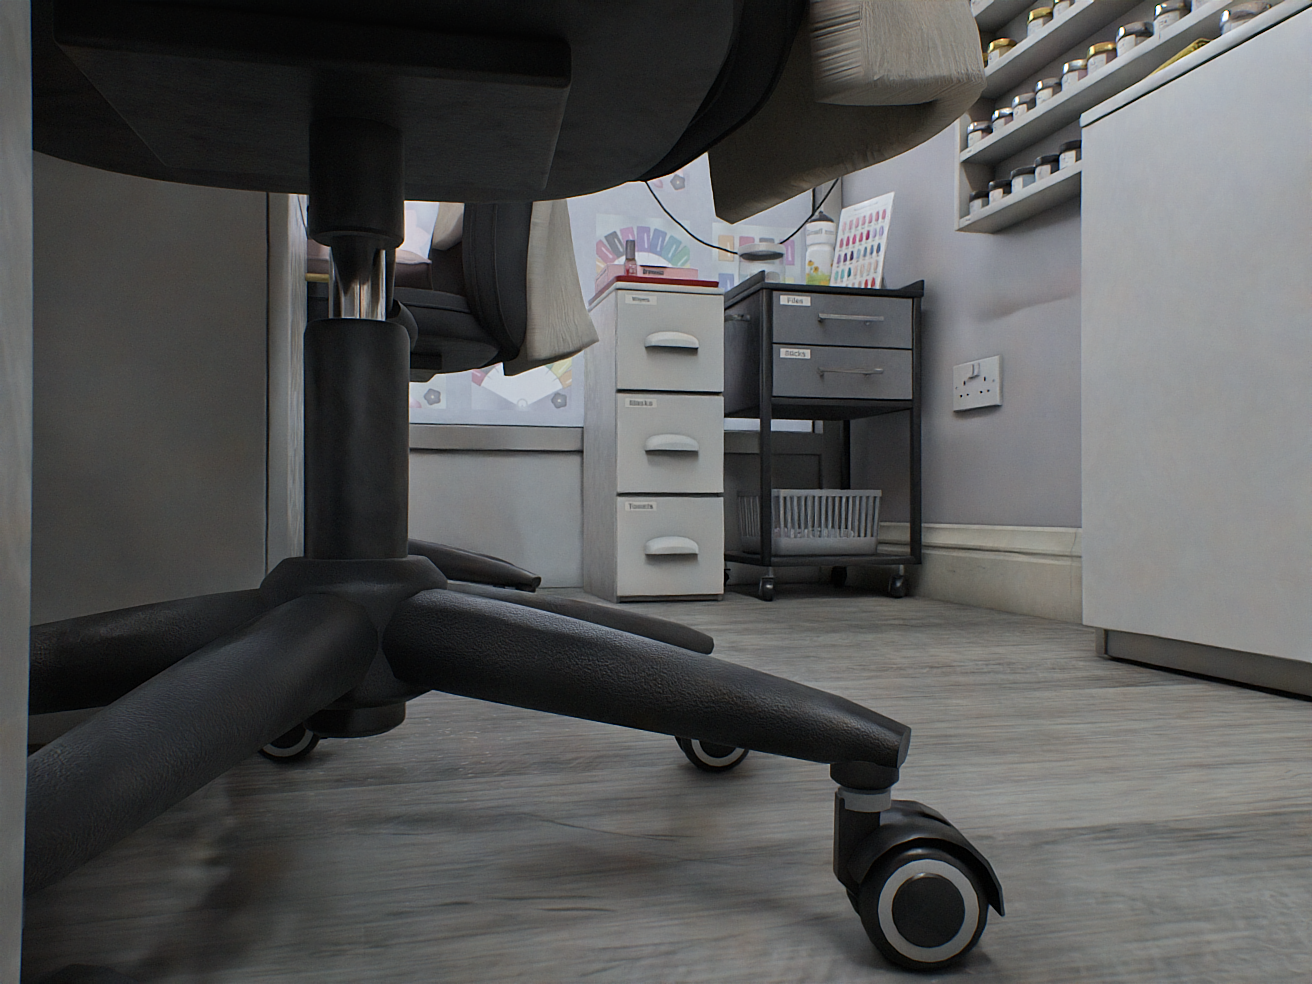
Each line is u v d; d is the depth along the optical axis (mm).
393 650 486
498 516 2262
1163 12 1399
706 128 611
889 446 2240
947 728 845
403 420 522
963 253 1969
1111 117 1213
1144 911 468
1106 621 1213
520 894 483
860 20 455
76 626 488
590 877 505
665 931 441
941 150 2049
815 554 2050
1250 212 1024
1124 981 400
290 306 855
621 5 442
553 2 439
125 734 324
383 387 510
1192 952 427
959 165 1849
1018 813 613
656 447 1913
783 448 2424
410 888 492
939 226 2052
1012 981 398
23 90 198
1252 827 593
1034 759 744
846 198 2451
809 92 632
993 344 1872
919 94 506
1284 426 984
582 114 562
